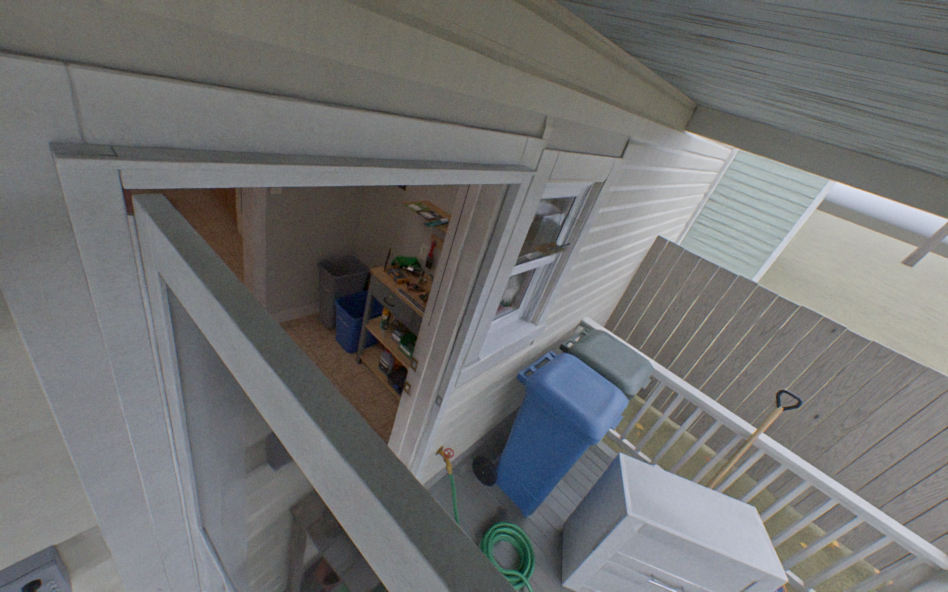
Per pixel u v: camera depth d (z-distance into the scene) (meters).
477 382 1.920
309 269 3.087
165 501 0.787
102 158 0.425
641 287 3.445
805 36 0.563
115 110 0.446
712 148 2.987
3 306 0.475
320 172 0.621
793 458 2.193
